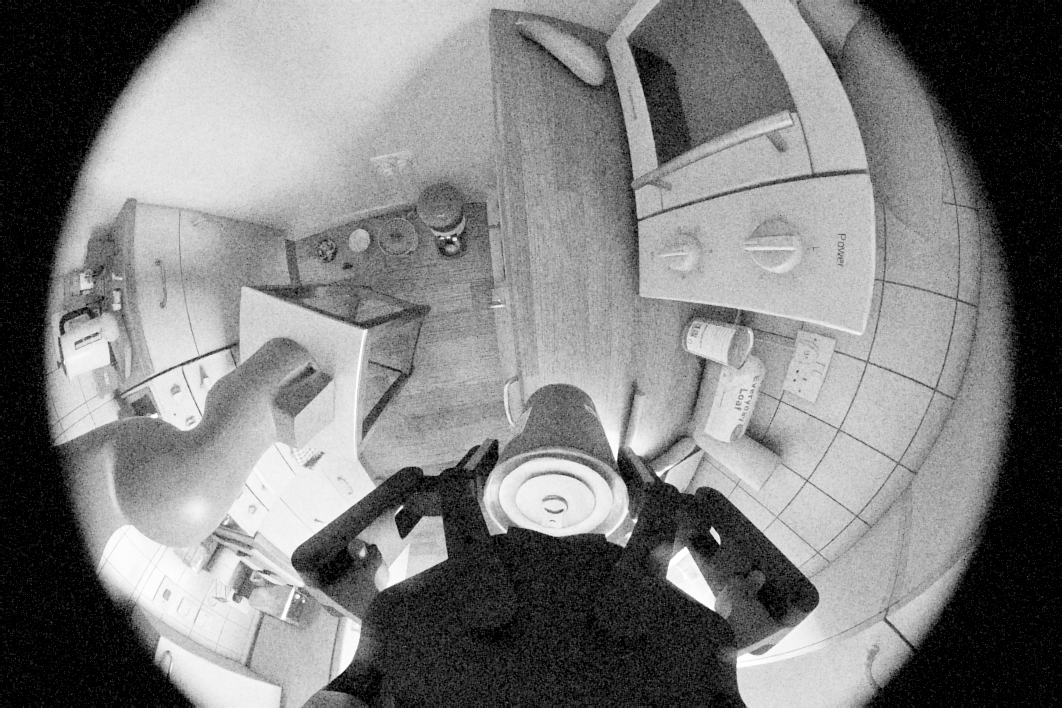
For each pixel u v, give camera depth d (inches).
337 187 18.97
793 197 2.72
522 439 4.02
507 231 8.85
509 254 9.21
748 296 5.17
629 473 3.48
